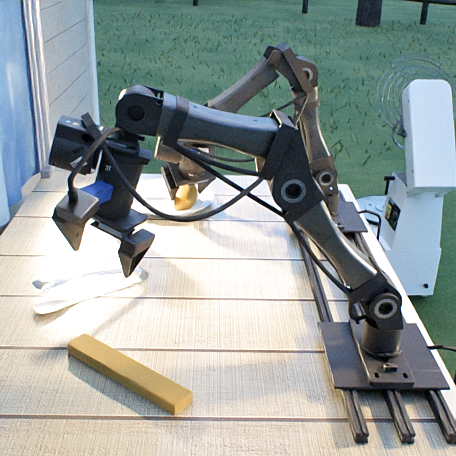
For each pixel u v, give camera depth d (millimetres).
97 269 1408
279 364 1116
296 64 1434
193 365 1106
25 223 1616
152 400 1015
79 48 2859
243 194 894
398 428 967
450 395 1057
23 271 1391
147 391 1015
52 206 1719
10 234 1556
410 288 2639
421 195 2459
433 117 2384
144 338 1175
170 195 1650
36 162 1929
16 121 1756
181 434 954
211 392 1043
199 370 1094
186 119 880
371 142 4767
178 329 1205
